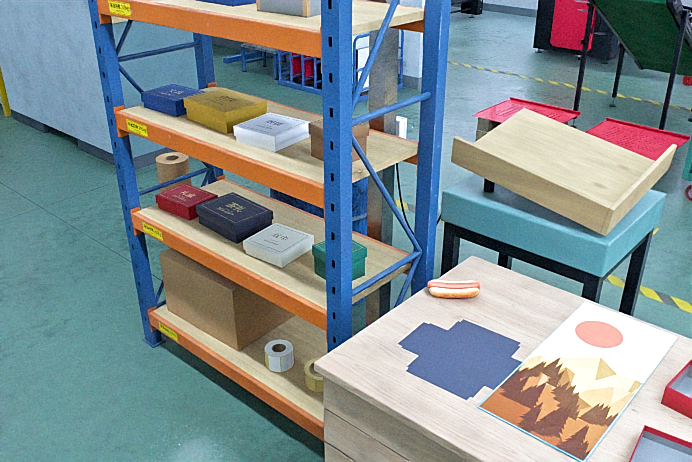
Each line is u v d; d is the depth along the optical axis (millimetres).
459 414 1284
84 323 2616
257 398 2236
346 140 1467
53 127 4473
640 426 1251
